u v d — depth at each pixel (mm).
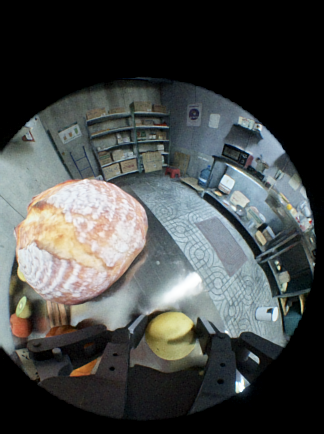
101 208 76
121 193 102
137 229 103
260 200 631
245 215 810
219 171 1059
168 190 1541
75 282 65
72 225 61
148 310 103
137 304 107
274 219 500
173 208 1290
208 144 826
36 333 71
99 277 79
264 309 373
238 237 963
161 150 1773
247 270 742
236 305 607
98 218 73
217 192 1110
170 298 107
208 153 979
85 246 66
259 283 618
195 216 1187
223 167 932
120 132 1156
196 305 97
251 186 668
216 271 823
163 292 111
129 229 94
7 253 99
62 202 57
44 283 53
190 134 916
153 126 1006
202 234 1044
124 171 1930
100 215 74
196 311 94
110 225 80
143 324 76
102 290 92
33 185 226
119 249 89
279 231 459
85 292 76
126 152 1622
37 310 99
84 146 1127
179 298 105
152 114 753
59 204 56
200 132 727
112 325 96
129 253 103
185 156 1470
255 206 765
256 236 702
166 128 1171
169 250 136
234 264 814
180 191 1508
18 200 144
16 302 82
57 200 54
